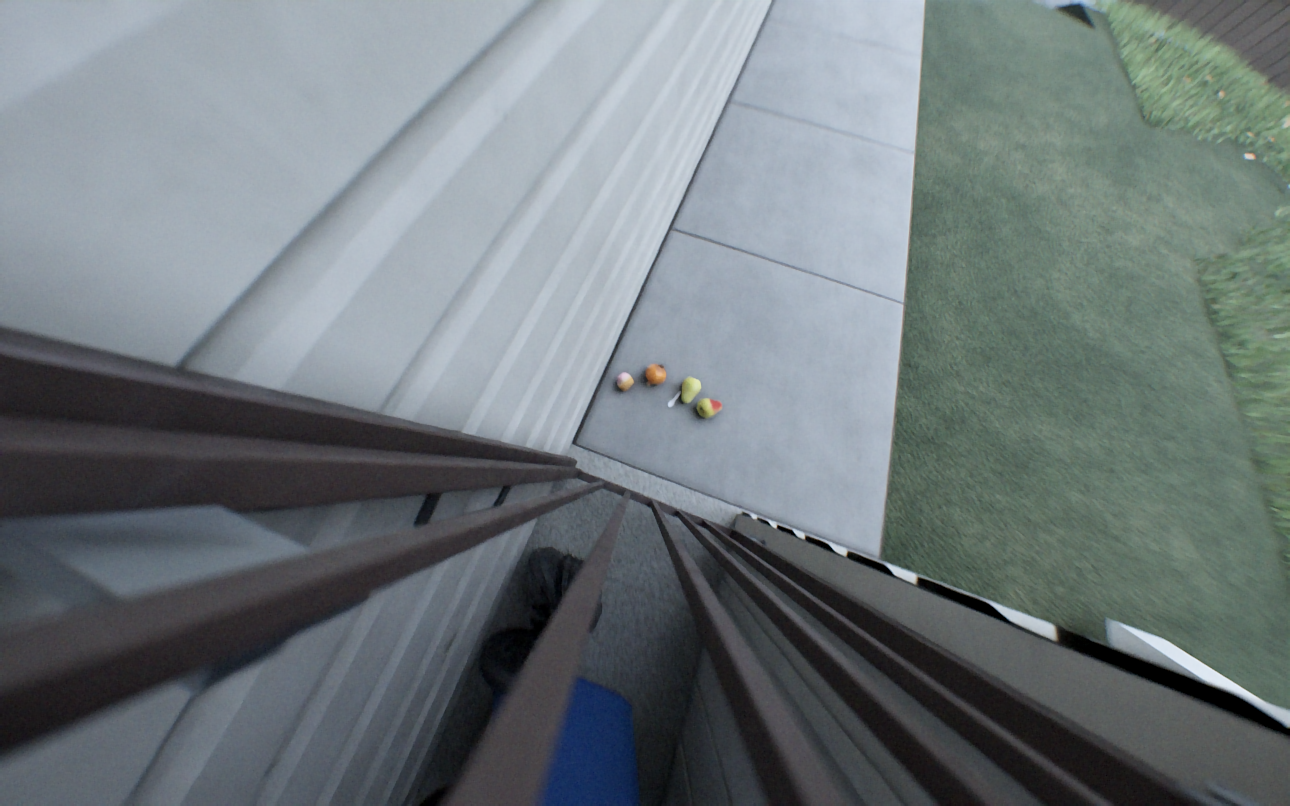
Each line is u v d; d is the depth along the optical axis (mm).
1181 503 945
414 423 269
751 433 976
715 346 1072
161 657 51
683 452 951
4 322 94
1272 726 172
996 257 1257
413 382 281
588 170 437
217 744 206
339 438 185
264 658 84
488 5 211
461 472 269
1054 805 114
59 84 90
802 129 1479
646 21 437
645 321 1096
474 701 734
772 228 1259
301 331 179
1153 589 861
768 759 81
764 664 513
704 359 1055
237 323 155
